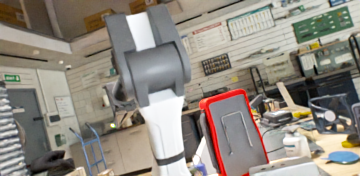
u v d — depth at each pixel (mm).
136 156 4517
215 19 4757
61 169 2832
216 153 728
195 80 4845
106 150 4637
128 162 4549
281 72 4300
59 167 2804
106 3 5240
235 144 740
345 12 4283
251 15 4613
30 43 3413
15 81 4029
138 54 319
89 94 5316
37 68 4633
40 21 5193
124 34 326
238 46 4673
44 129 4374
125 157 4561
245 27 4637
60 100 5018
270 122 972
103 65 5244
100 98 5264
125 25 333
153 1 4271
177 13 3931
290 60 4269
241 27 4651
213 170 897
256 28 4596
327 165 664
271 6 4547
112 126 4834
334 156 685
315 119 968
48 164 2644
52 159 2786
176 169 411
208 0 3766
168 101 343
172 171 410
